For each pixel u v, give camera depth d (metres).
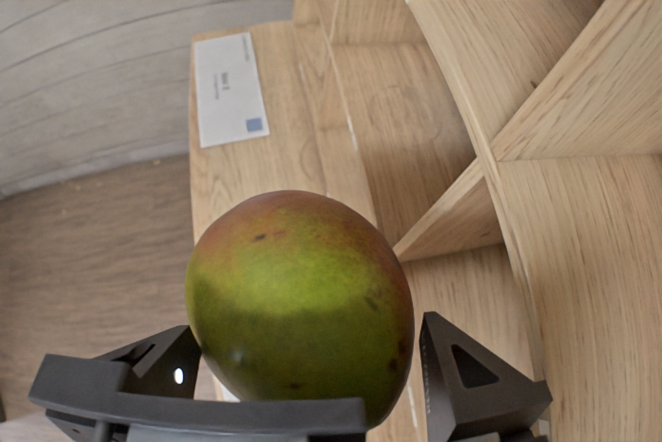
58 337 1.138
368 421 0.111
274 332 0.107
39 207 1.282
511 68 0.154
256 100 0.568
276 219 0.134
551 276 0.123
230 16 0.823
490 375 0.101
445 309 0.298
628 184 0.142
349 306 0.112
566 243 0.128
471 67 0.151
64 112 0.962
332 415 0.069
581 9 0.192
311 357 0.104
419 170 0.335
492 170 0.136
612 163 0.145
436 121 0.354
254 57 0.597
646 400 0.110
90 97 0.946
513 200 0.131
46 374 0.074
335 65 0.365
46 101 0.878
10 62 0.665
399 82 0.365
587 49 0.073
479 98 0.145
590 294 0.123
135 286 1.235
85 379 0.074
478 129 0.140
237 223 0.140
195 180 0.522
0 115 0.829
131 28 0.757
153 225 1.309
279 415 0.069
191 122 0.551
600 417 0.107
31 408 1.026
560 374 0.112
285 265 0.117
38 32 0.629
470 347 0.109
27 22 0.580
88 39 0.732
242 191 0.523
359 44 0.378
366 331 0.111
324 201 0.151
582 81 0.083
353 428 0.067
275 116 0.565
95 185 1.335
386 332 0.115
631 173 0.145
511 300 0.305
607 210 0.136
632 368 0.114
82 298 1.197
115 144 1.227
